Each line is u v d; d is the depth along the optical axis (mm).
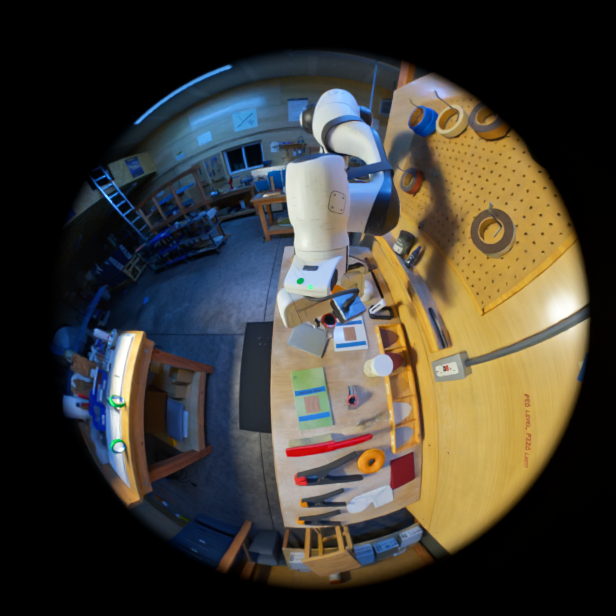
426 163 189
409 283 377
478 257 168
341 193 114
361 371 466
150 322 1377
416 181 247
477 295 190
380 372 369
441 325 317
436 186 206
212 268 1919
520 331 89
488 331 172
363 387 439
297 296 219
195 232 1801
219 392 1073
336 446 292
